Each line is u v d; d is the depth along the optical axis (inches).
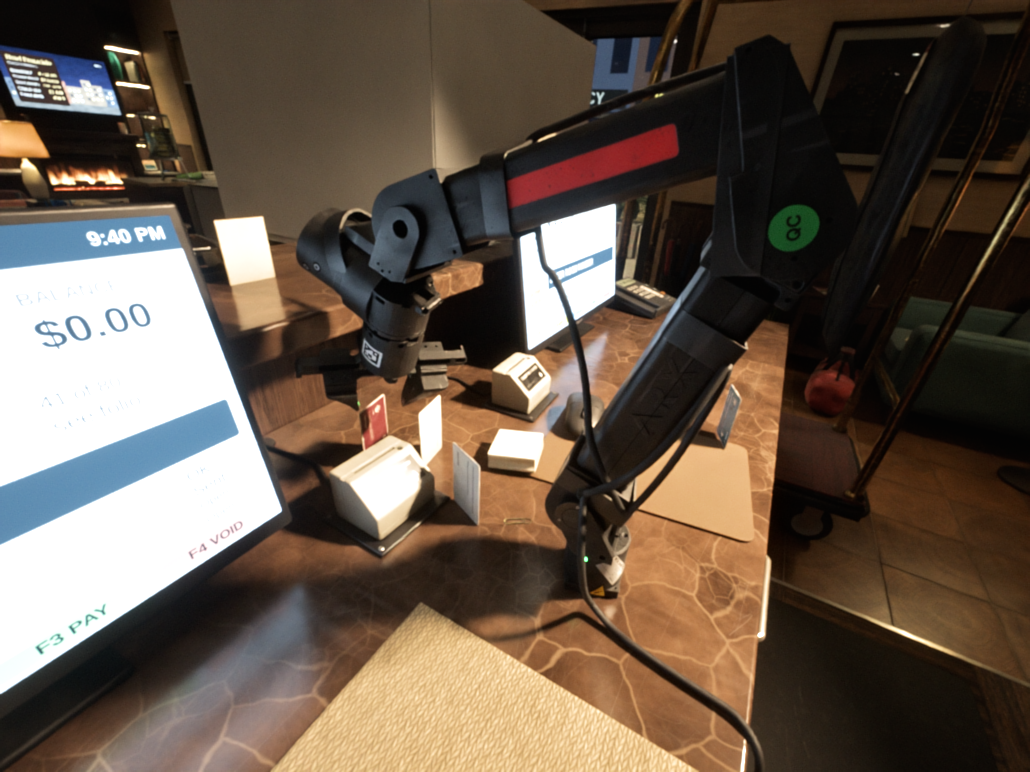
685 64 125.04
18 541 11.18
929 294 117.64
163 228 12.76
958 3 97.05
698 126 9.73
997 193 105.07
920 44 101.45
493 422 27.71
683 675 14.90
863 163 113.60
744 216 9.61
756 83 8.61
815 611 58.65
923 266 65.00
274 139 67.30
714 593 17.80
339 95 58.87
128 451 12.81
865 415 107.03
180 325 13.45
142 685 13.62
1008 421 90.72
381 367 17.09
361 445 24.75
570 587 17.37
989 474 88.91
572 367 35.59
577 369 35.32
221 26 63.48
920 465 90.02
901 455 92.77
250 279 23.46
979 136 57.71
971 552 69.97
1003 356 87.24
